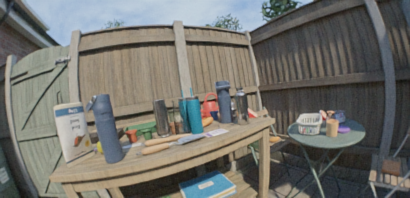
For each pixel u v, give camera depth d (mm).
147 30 1132
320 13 772
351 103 729
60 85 718
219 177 1038
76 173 297
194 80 1361
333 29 739
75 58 766
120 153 445
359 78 611
